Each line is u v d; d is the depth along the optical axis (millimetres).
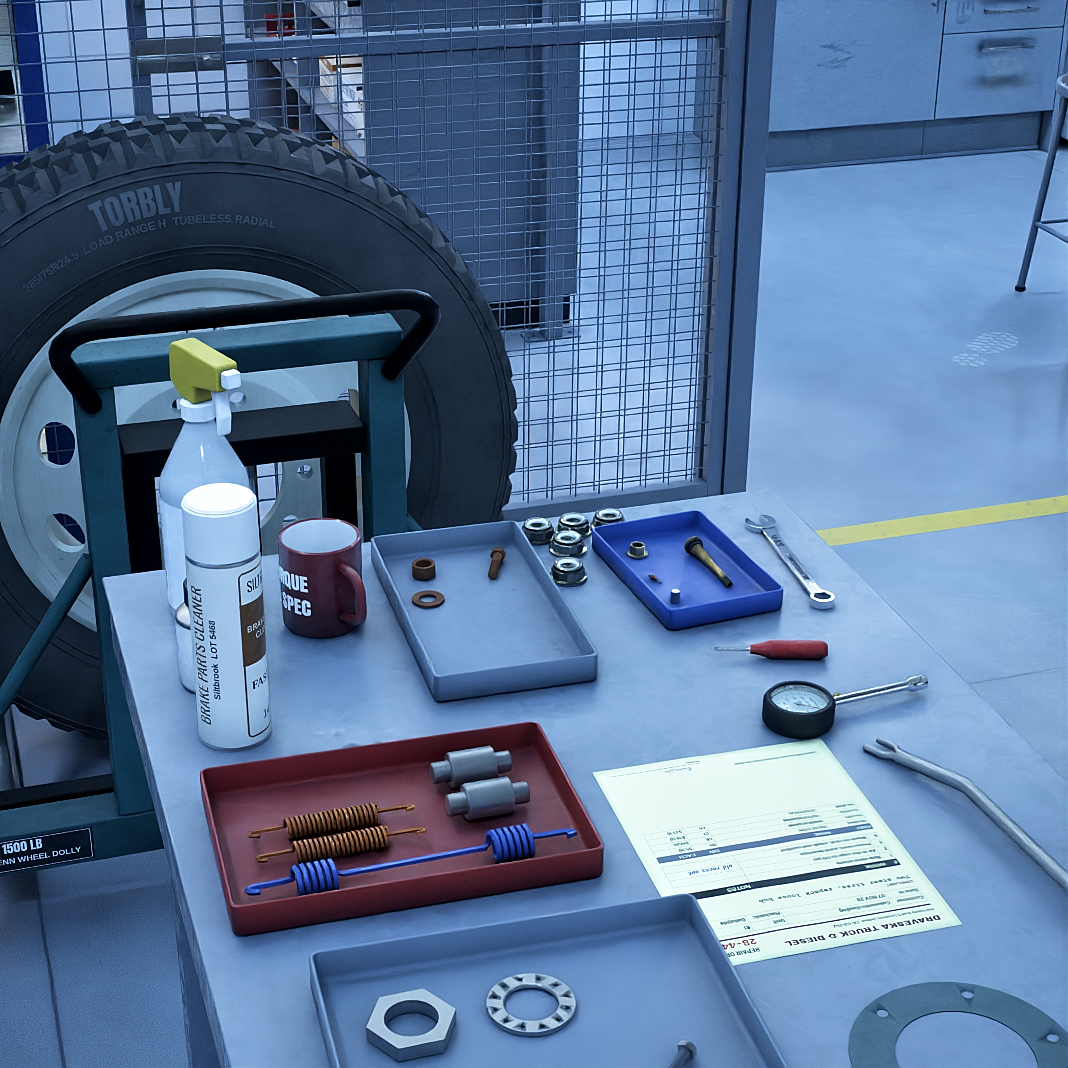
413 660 1881
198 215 2872
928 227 6031
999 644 3698
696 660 1886
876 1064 1378
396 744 1697
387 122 4831
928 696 1829
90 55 6238
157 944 2877
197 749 1738
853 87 6470
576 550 2076
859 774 1710
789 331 5202
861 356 5041
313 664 1873
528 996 1437
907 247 5852
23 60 3333
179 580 1918
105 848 2845
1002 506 4241
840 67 6424
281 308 2453
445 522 3222
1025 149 6848
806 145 6581
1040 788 1693
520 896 1550
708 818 1647
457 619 1949
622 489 4010
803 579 2024
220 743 1732
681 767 1716
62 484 3000
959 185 6443
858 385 4862
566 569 2016
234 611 1674
